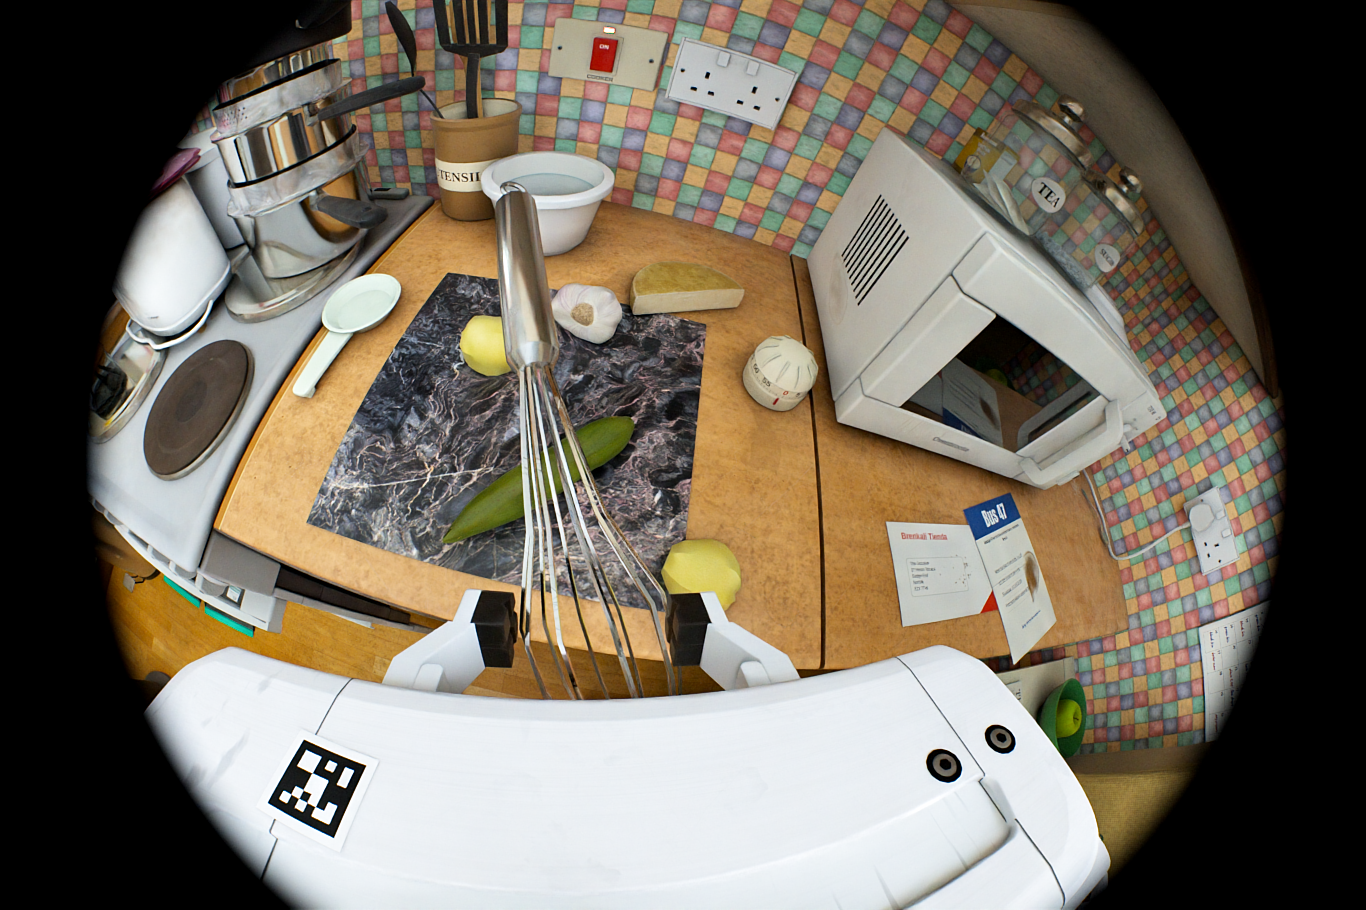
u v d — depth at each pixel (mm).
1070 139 162
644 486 330
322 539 232
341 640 819
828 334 455
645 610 285
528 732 57
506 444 314
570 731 59
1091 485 586
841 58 310
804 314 511
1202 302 331
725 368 420
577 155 412
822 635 314
